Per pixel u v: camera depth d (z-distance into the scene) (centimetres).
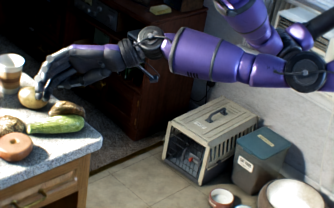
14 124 167.5
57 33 358.3
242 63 161.1
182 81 336.7
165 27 301.8
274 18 310.5
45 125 168.8
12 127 166.7
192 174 311.3
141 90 315.4
